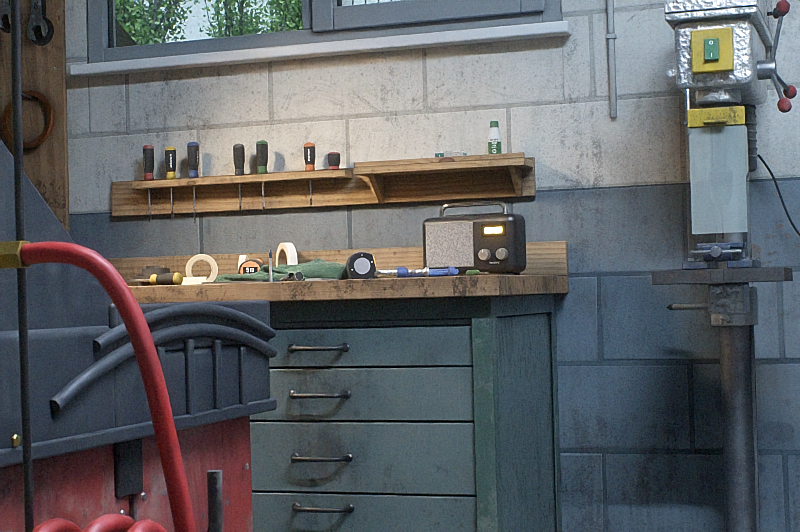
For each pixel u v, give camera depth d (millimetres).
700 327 3565
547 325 3588
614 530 3629
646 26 3615
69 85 4162
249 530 1803
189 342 1607
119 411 1469
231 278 3546
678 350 3581
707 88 3147
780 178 3507
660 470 3593
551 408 3601
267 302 1829
